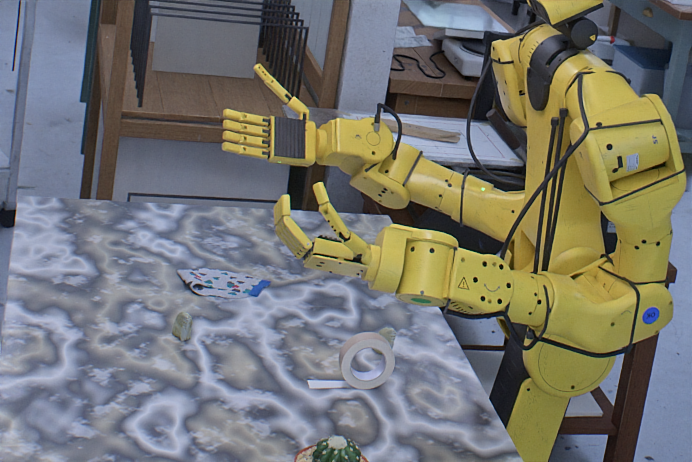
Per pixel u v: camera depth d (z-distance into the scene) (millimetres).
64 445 1962
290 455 2037
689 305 4993
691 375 4430
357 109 3804
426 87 3893
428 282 1970
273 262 2708
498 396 2405
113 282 2501
